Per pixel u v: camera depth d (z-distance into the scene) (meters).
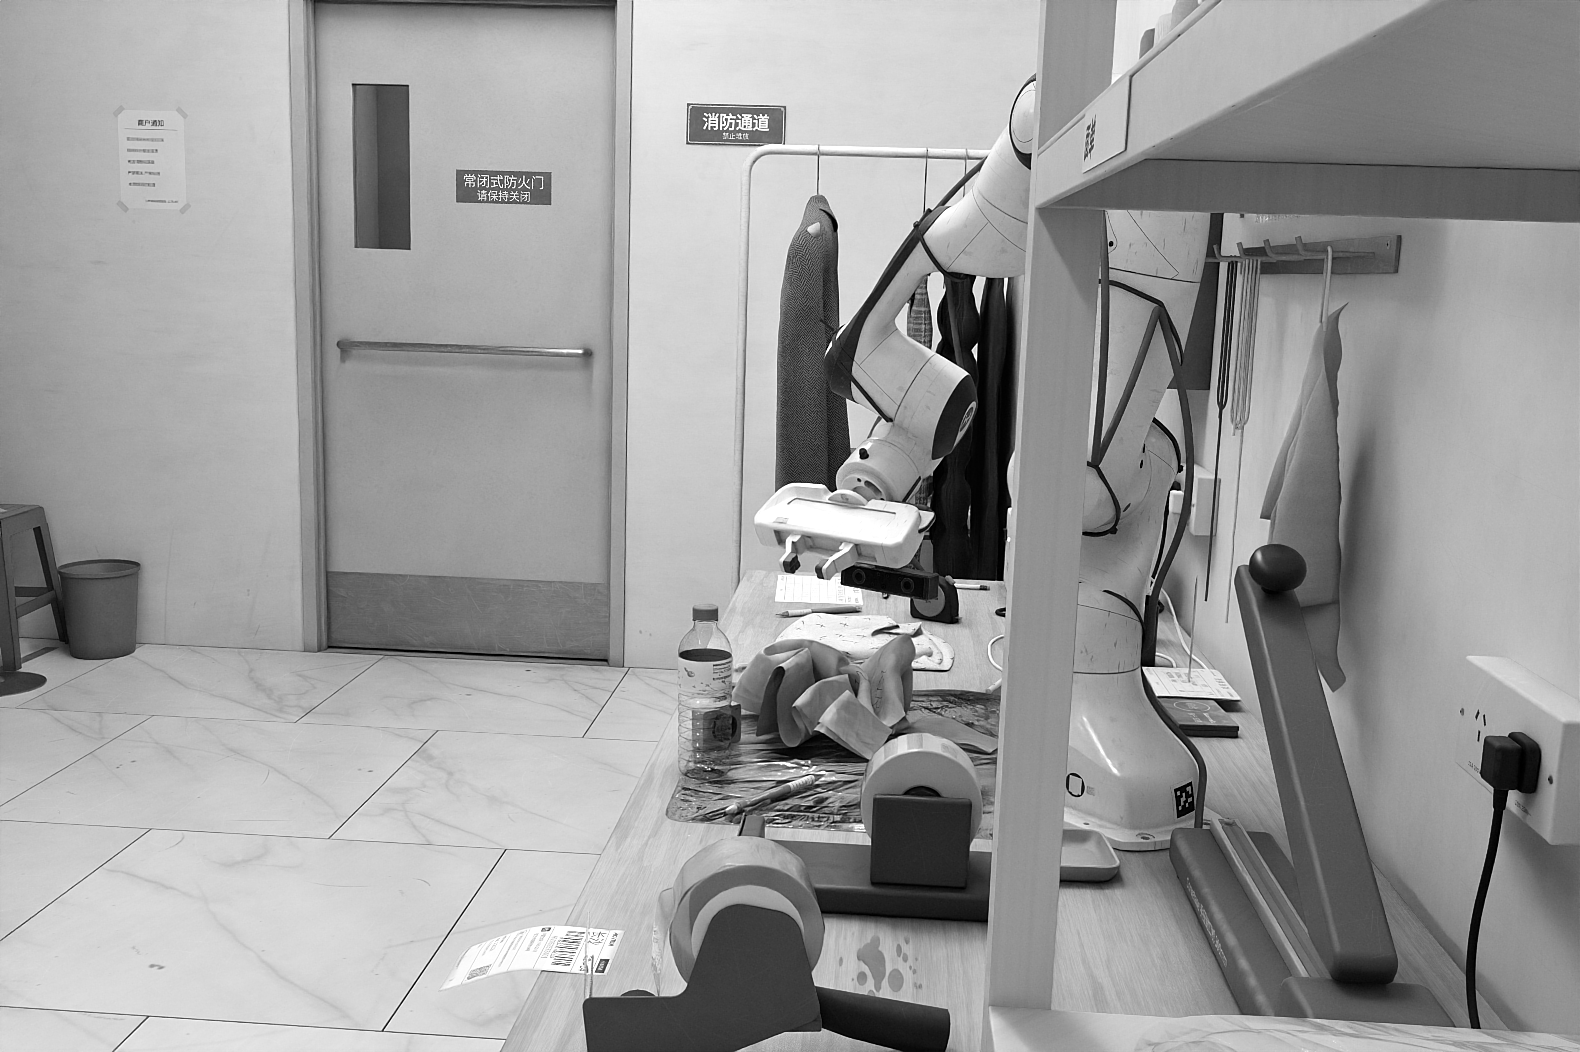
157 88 4.592
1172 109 0.328
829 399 2.788
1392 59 0.349
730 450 4.652
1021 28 4.385
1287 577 1.154
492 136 4.597
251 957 2.725
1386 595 1.421
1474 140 0.525
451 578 4.837
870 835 1.226
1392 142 0.541
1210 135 0.537
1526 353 1.130
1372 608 1.460
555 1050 0.989
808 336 2.705
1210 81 0.288
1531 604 1.103
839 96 4.453
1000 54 4.401
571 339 4.683
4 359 4.768
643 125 4.507
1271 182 0.640
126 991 2.585
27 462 4.820
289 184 4.612
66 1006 2.527
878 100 4.447
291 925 2.861
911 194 4.486
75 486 4.822
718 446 4.653
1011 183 1.519
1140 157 0.378
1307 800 1.018
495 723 4.161
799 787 1.494
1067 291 0.658
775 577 2.552
